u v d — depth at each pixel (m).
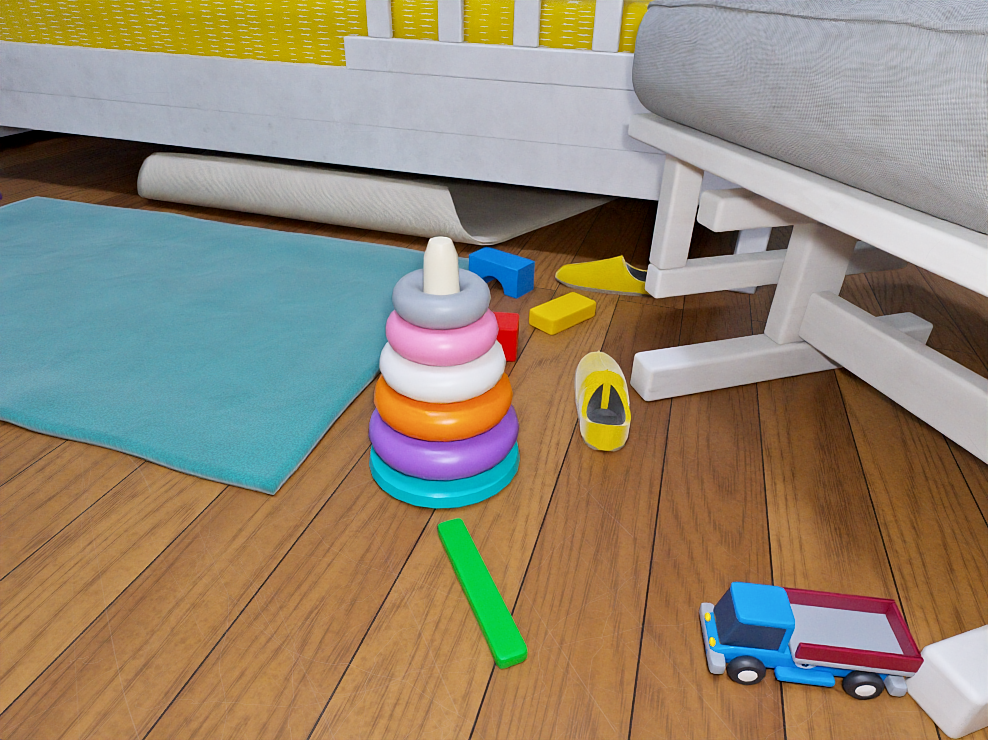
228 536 0.459
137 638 0.387
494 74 0.809
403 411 0.462
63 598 0.410
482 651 0.387
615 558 0.453
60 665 0.371
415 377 0.448
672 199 0.564
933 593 0.436
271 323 0.726
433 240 0.434
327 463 0.531
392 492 0.492
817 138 0.348
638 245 0.997
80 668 0.370
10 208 1.020
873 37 0.314
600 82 0.778
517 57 0.791
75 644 0.383
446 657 0.383
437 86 0.836
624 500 0.504
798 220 0.566
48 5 0.974
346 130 0.903
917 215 0.325
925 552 0.467
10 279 0.800
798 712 0.361
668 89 0.474
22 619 0.396
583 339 0.729
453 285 0.446
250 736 0.340
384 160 0.909
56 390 0.589
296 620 0.402
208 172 1.003
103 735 0.338
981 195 0.270
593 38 0.761
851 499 0.514
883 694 0.372
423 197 0.920
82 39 0.991
